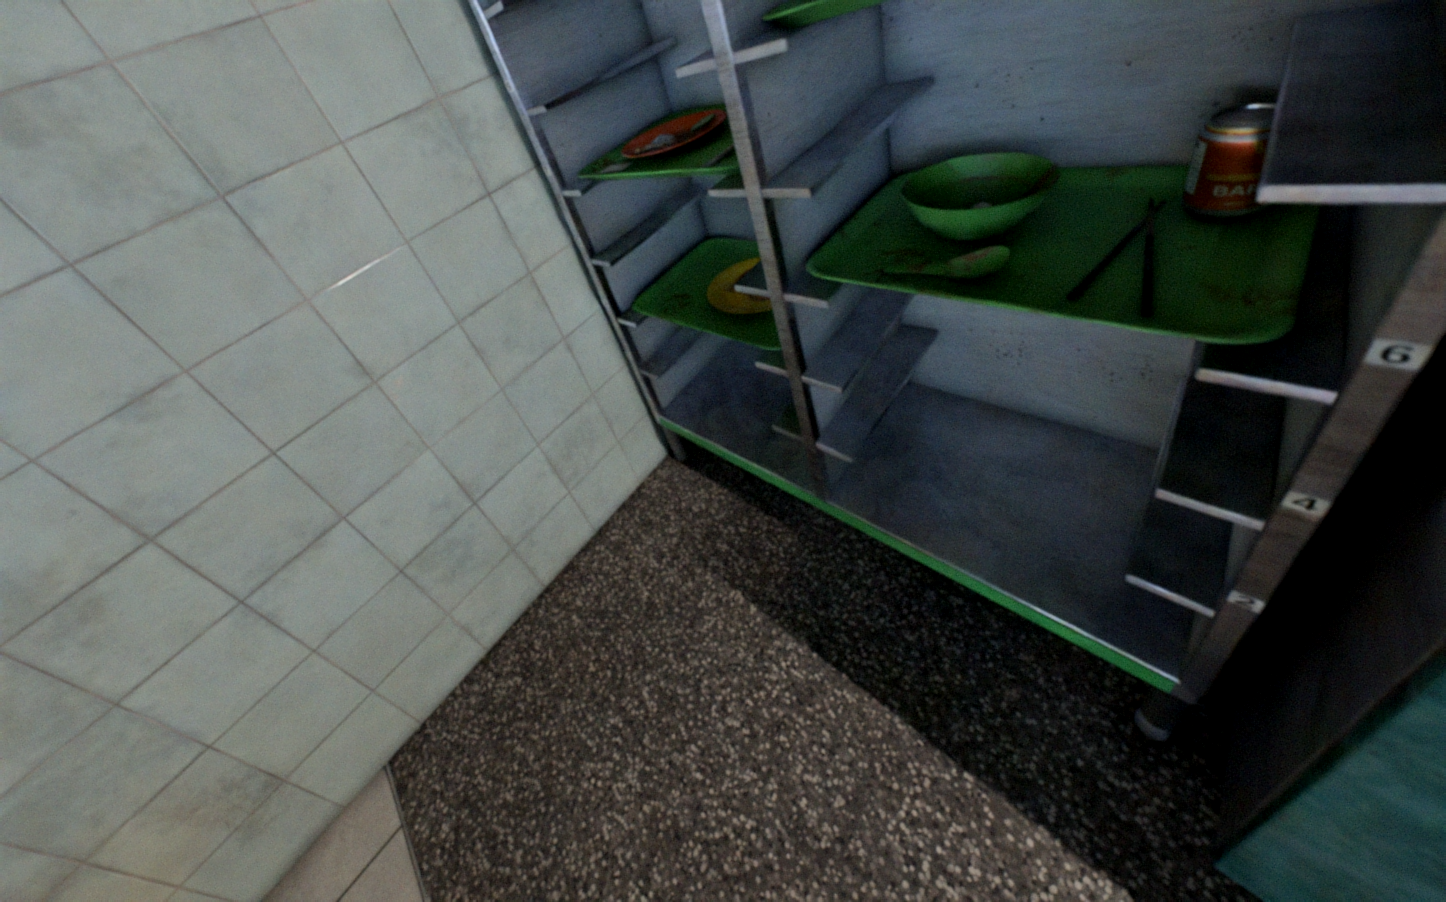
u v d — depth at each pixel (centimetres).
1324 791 42.8
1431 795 36.6
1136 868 66.2
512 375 113.2
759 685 98.0
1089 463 89.6
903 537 90.9
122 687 77.8
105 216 66.6
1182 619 69.0
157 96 67.6
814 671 96.6
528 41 95.1
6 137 60.0
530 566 128.0
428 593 110.1
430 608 111.1
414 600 108.1
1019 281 58.8
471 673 121.3
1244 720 62.7
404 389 97.6
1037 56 68.4
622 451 142.2
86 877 79.6
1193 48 58.2
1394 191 30.7
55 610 71.0
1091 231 61.2
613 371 133.7
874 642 96.9
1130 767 73.3
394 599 105.0
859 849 76.3
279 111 76.5
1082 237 61.0
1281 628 59.6
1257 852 52.9
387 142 87.1
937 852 73.3
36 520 68.0
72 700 74.2
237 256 76.6
